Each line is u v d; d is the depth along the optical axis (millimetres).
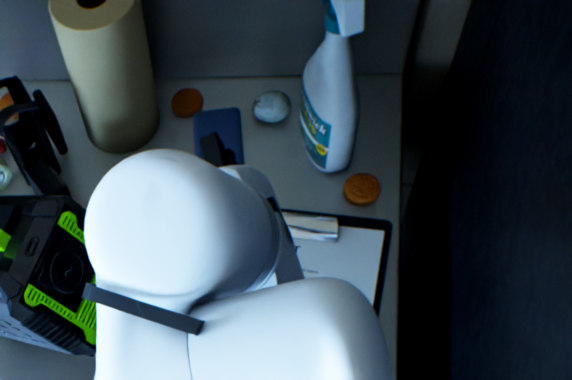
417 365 1149
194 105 1097
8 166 1098
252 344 345
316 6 979
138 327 370
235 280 400
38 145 1046
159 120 1108
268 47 1054
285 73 1094
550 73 636
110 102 1008
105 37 908
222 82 1118
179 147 1093
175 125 1108
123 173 361
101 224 367
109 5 906
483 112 856
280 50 1056
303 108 996
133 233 361
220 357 351
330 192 1022
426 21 1002
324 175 1032
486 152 829
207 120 1073
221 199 350
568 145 581
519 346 664
